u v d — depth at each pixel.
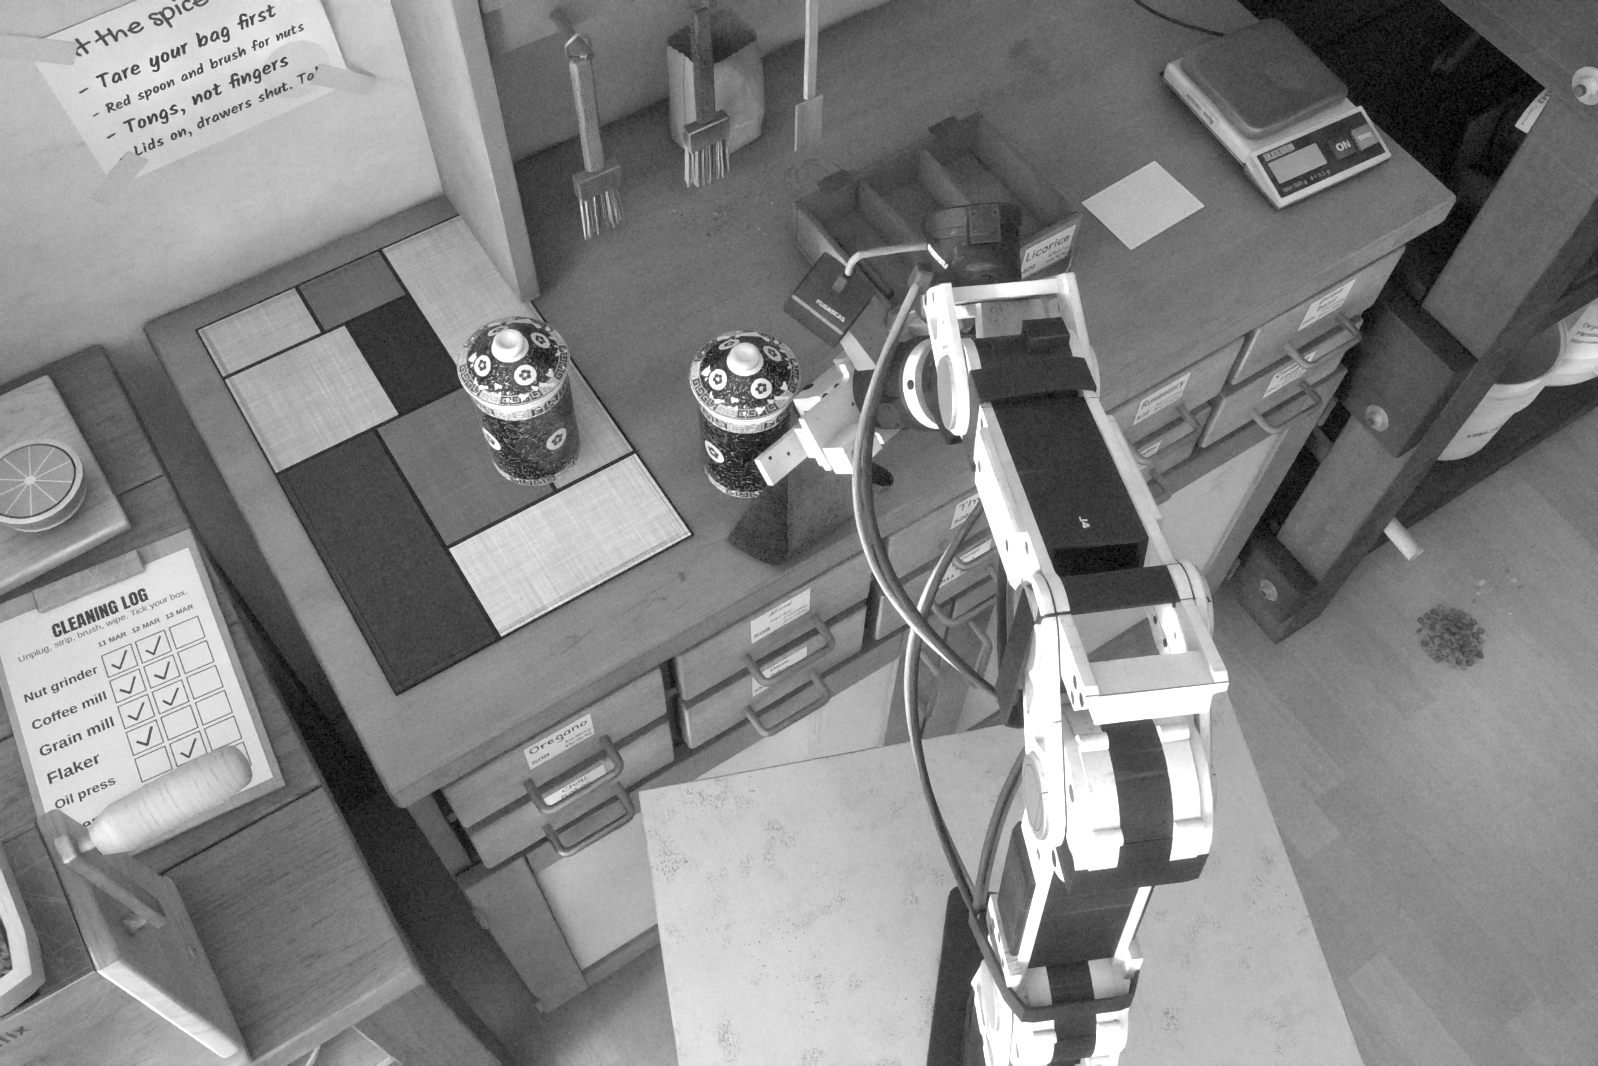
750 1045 0.975
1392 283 1.544
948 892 1.030
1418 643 2.111
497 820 1.185
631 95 1.343
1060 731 0.648
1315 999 1.002
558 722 1.108
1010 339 0.785
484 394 1.040
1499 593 2.157
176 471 1.381
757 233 1.283
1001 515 0.708
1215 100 1.332
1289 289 1.272
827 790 1.065
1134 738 0.652
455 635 1.078
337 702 1.882
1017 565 0.694
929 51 1.403
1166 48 1.416
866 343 0.914
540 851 1.288
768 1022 0.982
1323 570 1.908
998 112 1.366
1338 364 1.572
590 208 1.139
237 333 1.208
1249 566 1.993
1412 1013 1.849
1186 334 1.242
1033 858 0.737
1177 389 1.313
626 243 1.272
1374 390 1.603
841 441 0.923
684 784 1.064
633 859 1.480
